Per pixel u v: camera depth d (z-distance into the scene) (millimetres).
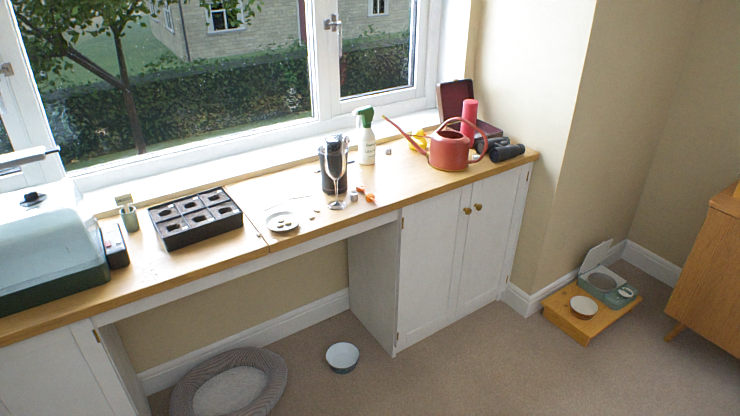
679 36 1770
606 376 1758
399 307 1683
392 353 1832
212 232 1212
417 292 1717
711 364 1790
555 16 1499
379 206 1371
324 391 1705
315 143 1721
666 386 1707
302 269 1841
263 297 1789
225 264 1146
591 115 1631
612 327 1988
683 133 1977
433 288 1766
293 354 1857
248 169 1531
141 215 1314
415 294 1716
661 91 1880
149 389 1649
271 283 1781
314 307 1958
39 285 956
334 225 1296
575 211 1888
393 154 1689
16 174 1271
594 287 2006
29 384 1003
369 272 1793
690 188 2019
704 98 1857
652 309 2082
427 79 1985
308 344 1905
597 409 1630
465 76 1878
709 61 1796
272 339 1898
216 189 1357
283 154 1635
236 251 1172
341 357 1839
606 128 1736
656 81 1814
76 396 1090
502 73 1770
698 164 1958
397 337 1759
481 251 1843
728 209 1500
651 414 1602
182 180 1461
